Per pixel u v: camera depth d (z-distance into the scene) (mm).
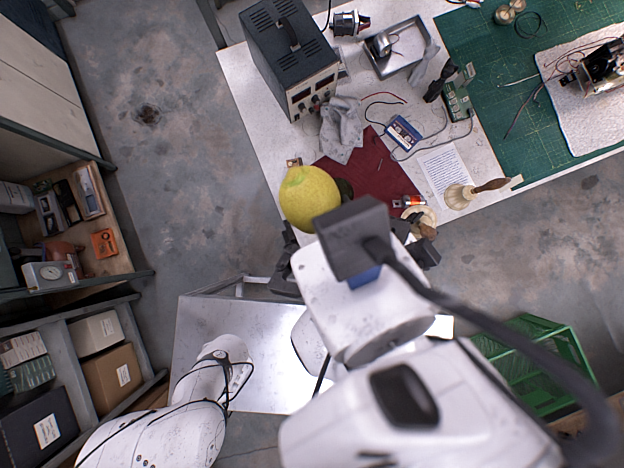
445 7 644
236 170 1478
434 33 640
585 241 1464
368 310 143
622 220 1474
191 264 1441
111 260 1272
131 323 1291
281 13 496
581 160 618
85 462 348
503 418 88
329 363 269
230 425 1387
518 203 1476
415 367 94
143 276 1336
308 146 619
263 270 1442
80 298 1259
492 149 620
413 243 331
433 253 311
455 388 91
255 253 1448
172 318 1421
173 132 1490
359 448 68
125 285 1431
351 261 125
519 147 619
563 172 619
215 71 1516
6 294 738
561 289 1446
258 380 724
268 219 1461
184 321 733
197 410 400
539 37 637
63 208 1274
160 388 1277
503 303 1438
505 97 627
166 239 1450
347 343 135
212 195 1468
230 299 741
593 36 634
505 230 1465
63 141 1163
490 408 90
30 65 1150
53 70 1278
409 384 87
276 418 1390
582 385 56
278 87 520
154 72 1513
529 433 85
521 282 1447
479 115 623
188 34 1530
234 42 1529
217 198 1467
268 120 622
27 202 1242
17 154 1124
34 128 1043
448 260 1452
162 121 1494
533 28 639
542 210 1474
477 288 1443
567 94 623
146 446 354
